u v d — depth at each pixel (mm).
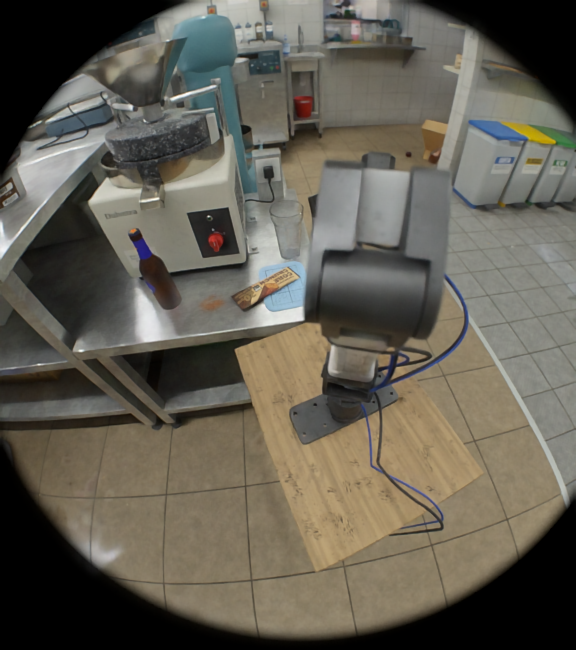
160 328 698
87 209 1149
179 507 948
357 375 377
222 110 776
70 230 1207
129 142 571
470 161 2063
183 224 695
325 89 3273
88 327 708
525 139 1746
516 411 1121
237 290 775
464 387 1211
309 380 567
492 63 1671
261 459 1058
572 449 986
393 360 273
